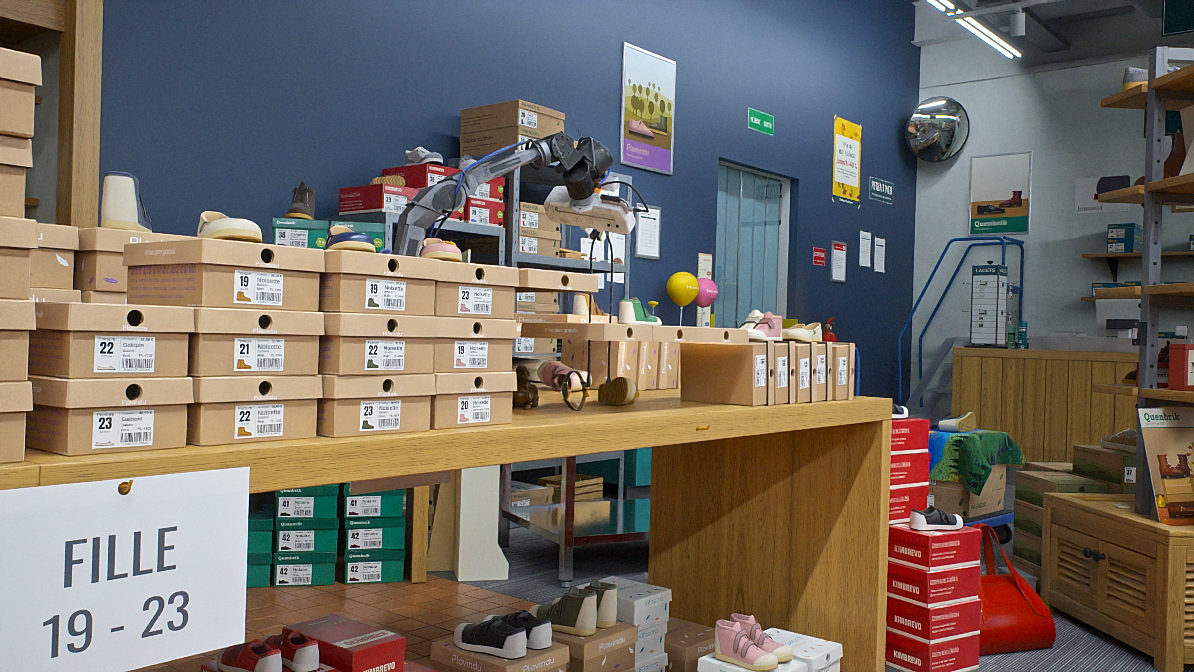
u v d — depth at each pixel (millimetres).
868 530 2637
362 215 4277
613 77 6068
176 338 1192
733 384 2214
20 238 1035
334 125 4546
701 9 6769
